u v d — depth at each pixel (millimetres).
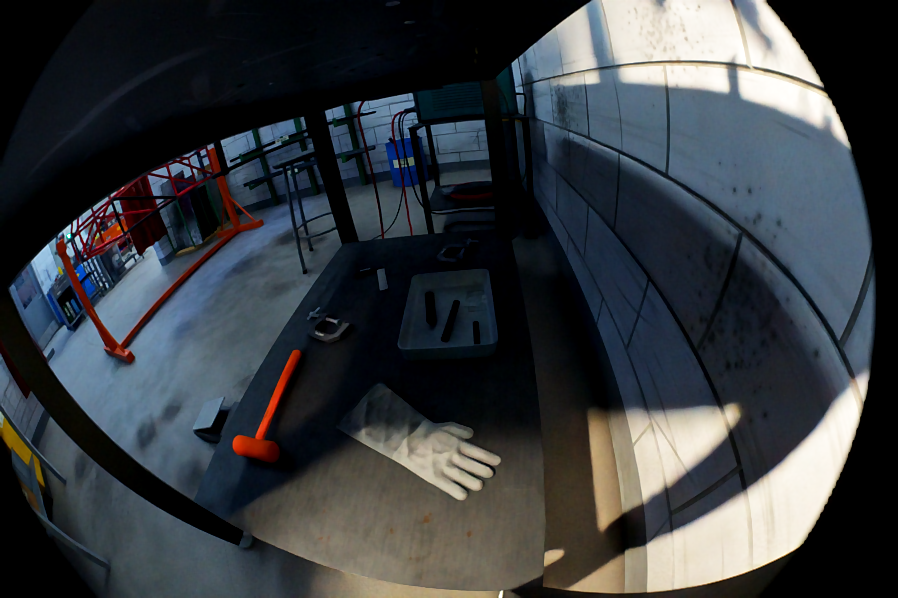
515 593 217
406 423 537
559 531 451
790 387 100
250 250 2116
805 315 89
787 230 110
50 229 137
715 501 170
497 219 1150
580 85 603
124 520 376
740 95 115
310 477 471
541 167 1372
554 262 1272
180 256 2695
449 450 480
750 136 129
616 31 311
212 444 734
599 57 431
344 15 209
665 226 384
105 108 103
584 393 731
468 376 627
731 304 225
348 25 247
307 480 465
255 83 373
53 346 1882
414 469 463
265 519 389
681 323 361
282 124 2676
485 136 2594
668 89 255
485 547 334
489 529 359
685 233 325
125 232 1169
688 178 287
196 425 732
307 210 2656
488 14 264
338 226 1260
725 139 177
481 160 2750
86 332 1784
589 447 600
